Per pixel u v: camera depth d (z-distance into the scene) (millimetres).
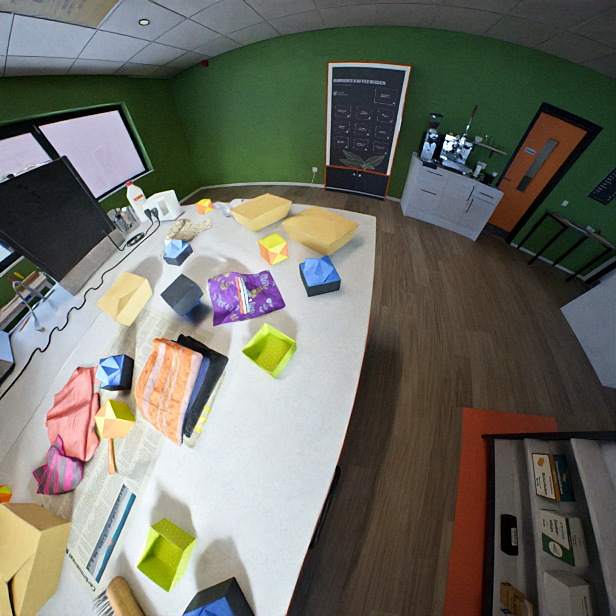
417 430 925
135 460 211
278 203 586
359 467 837
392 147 1919
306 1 610
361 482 780
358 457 875
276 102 1866
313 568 486
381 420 997
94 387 285
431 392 1058
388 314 1444
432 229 2255
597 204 994
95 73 780
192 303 372
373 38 947
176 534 142
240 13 679
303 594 401
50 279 1227
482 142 1392
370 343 1311
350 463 857
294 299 424
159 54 936
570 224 1183
